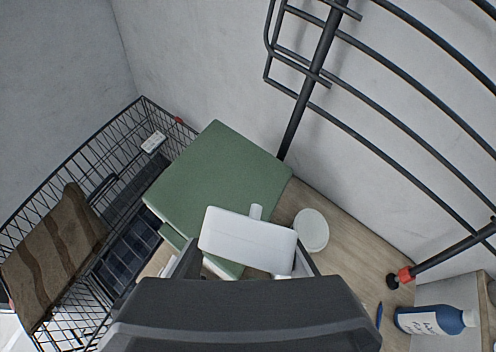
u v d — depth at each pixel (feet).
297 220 1.450
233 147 1.115
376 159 1.324
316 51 0.883
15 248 1.145
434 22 0.642
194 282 0.226
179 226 0.838
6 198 1.401
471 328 1.100
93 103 2.066
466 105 0.750
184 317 0.177
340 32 0.783
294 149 1.751
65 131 1.852
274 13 1.048
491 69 0.588
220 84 1.704
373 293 1.506
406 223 1.514
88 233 1.348
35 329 0.980
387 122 1.104
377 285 1.548
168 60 1.839
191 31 1.447
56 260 1.222
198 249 0.407
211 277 1.360
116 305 0.218
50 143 1.721
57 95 1.591
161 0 1.354
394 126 1.091
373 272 1.603
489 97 0.654
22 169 1.494
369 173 1.440
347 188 1.685
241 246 0.370
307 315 0.186
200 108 2.108
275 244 0.370
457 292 1.387
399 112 1.017
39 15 1.098
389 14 0.739
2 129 1.180
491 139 0.744
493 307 1.057
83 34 1.555
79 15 1.420
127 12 1.632
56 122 1.701
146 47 1.872
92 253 1.378
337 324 0.175
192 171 0.987
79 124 1.999
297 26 1.035
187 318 0.177
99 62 1.889
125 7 1.594
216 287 0.222
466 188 0.994
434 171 1.086
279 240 0.372
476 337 1.026
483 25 0.521
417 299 1.839
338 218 1.814
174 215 0.857
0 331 1.876
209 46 1.470
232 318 0.182
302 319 0.182
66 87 1.650
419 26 0.597
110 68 2.066
